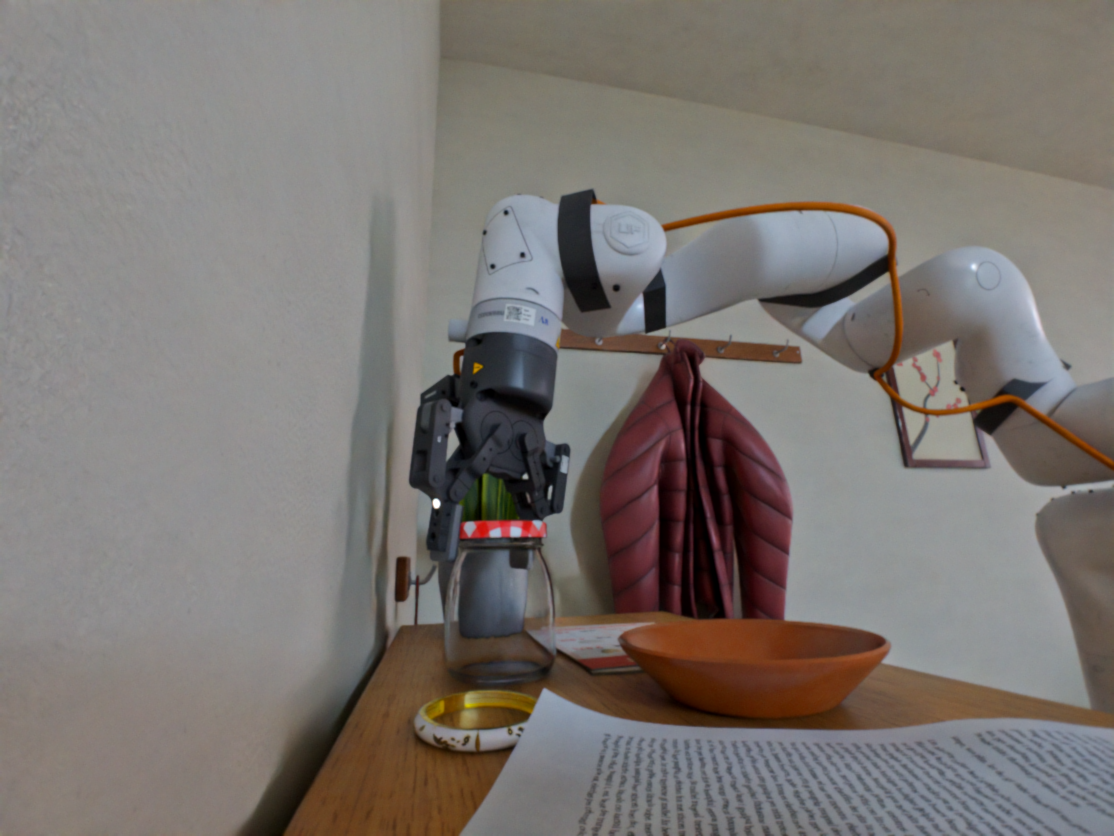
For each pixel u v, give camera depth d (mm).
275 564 180
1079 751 167
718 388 1553
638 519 1182
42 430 72
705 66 1719
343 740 217
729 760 185
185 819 116
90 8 77
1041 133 2010
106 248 84
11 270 65
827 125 1972
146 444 98
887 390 549
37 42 67
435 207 1506
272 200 164
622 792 163
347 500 316
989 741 180
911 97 1846
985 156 2136
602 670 330
